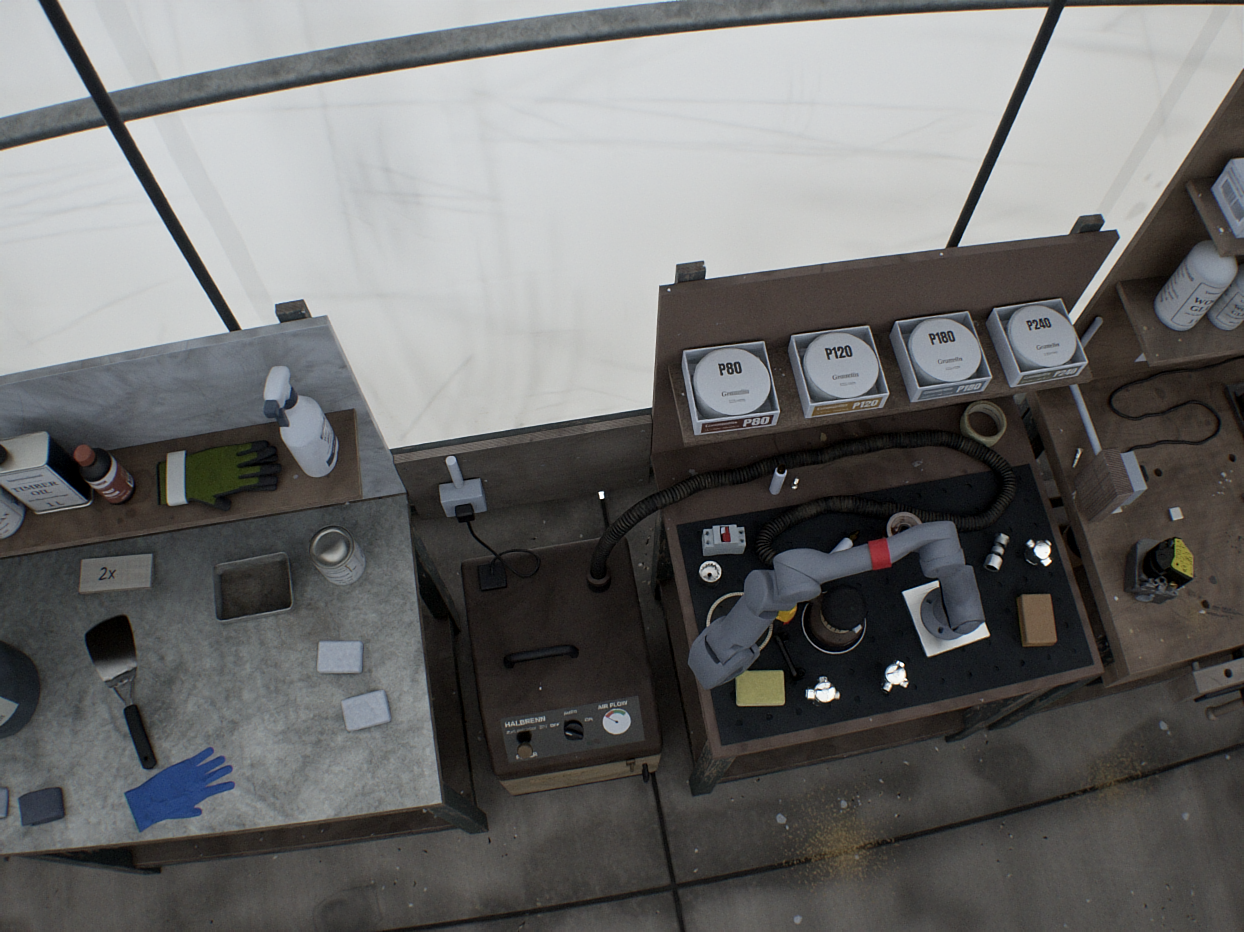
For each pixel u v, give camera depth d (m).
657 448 2.120
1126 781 2.717
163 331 2.072
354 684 1.928
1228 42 1.804
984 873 2.614
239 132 1.619
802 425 1.775
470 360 2.421
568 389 2.636
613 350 2.501
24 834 1.781
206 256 1.889
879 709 1.925
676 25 1.438
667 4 1.431
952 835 2.657
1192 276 1.652
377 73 1.418
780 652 1.969
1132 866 2.615
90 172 1.615
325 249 1.947
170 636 1.955
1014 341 1.782
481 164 1.819
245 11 1.402
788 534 2.068
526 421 2.757
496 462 2.042
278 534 2.048
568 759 2.241
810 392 1.771
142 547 2.029
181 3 1.360
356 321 2.189
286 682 1.925
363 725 1.875
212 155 1.652
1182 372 2.218
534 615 2.279
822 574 1.580
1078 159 2.097
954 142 1.995
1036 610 1.977
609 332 2.423
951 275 1.703
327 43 1.494
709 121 1.823
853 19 1.645
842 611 1.875
